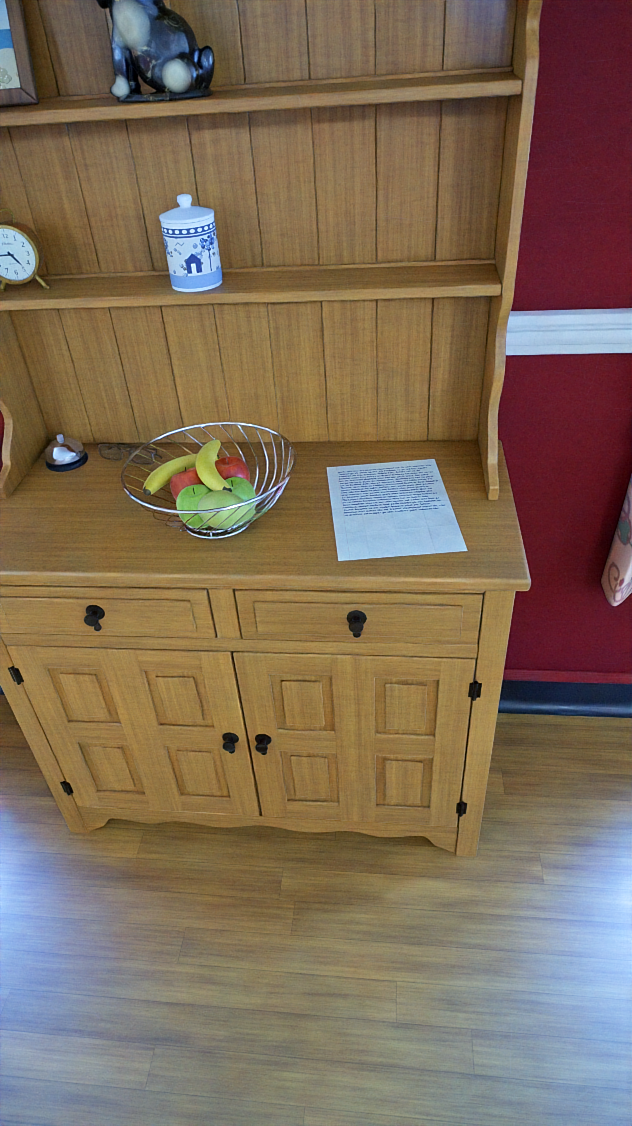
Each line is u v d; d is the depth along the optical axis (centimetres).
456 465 138.9
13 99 109.5
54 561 122.8
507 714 195.0
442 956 147.7
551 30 107.2
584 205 121.0
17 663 138.2
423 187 118.3
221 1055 136.4
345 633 123.6
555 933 149.8
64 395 148.7
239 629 127.0
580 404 142.7
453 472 137.0
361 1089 130.7
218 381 143.3
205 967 149.0
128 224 126.6
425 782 149.6
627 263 125.9
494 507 127.1
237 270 127.0
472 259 122.3
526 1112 126.6
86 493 139.5
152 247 128.6
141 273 129.1
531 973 144.1
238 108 102.1
